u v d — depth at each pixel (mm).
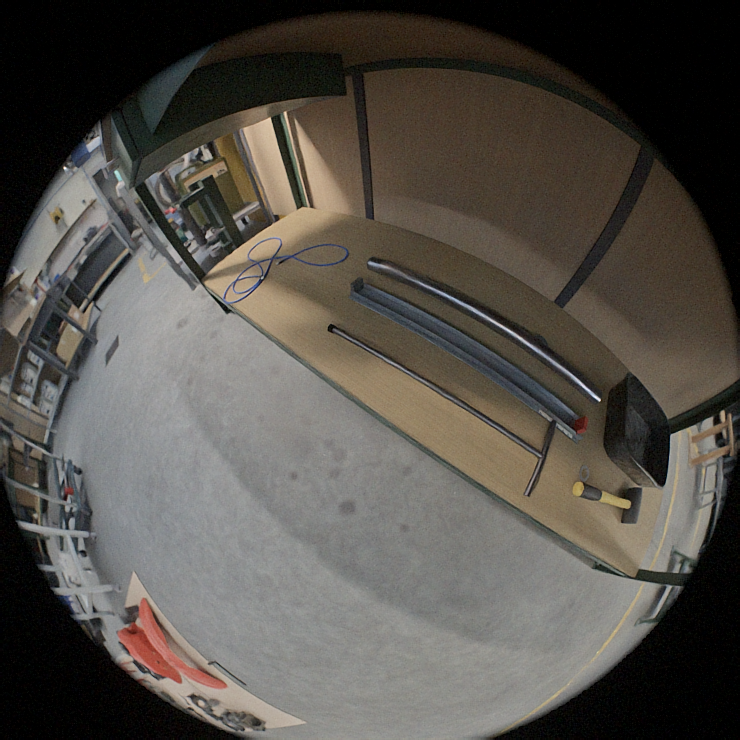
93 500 504
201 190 485
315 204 840
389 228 686
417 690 216
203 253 1211
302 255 650
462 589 416
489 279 554
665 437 231
